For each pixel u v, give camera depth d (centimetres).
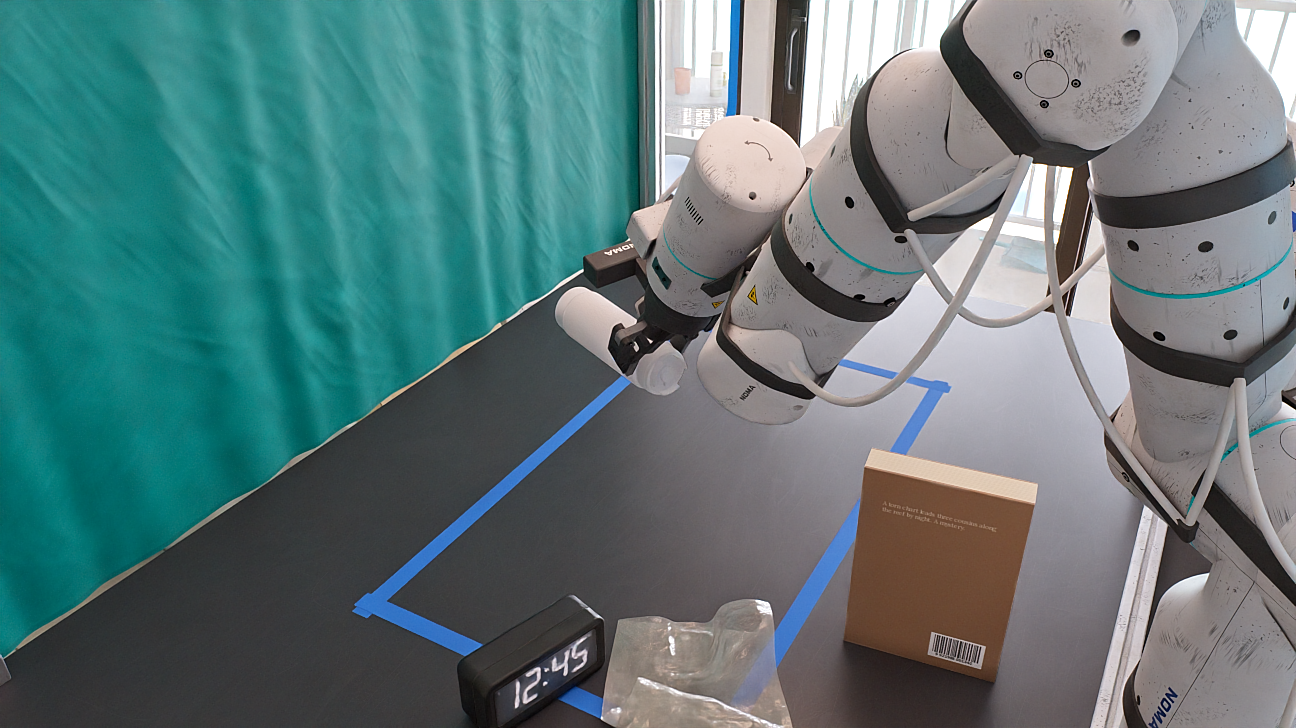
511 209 177.3
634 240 99.4
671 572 124.7
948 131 55.5
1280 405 70.8
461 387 163.2
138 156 113.3
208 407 130.3
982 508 99.7
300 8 127.5
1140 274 62.0
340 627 116.9
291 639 115.3
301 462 145.3
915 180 59.0
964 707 106.4
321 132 135.2
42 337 108.7
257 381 136.0
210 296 125.6
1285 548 64.2
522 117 173.0
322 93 134.1
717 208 85.0
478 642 114.7
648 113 205.7
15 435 108.6
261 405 137.6
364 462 145.3
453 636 115.5
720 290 90.4
